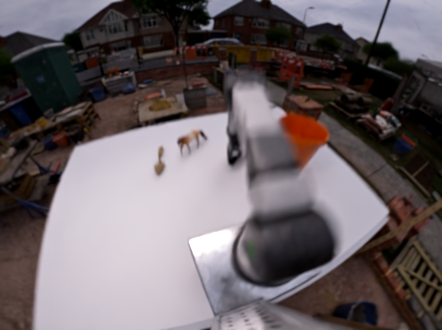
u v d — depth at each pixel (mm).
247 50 6535
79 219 573
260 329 117
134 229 582
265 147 239
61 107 3117
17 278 666
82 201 645
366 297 851
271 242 168
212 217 649
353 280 996
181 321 351
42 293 290
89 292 360
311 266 166
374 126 2652
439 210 1369
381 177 1927
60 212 578
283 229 182
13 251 834
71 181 728
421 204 1515
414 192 1691
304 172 845
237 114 291
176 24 8898
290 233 175
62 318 254
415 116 4222
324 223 183
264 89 326
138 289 413
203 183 775
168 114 1736
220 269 298
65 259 425
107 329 279
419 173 1975
